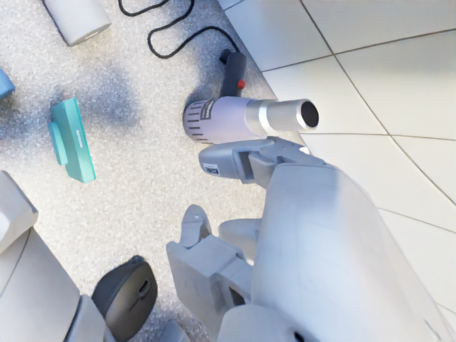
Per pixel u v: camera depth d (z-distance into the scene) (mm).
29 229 107
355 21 466
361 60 487
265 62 625
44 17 477
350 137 567
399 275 123
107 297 406
